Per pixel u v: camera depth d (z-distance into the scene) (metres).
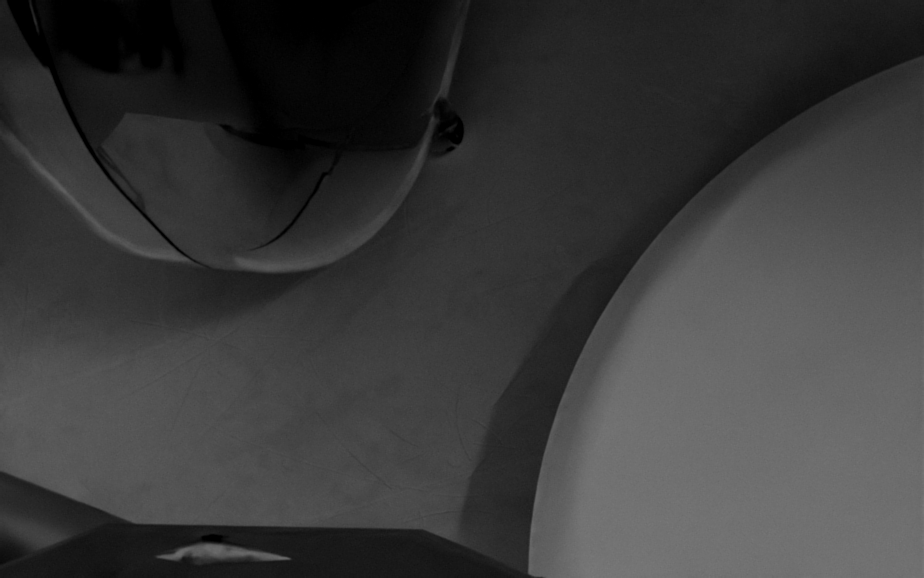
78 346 0.254
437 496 0.236
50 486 0.249
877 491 0.206
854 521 0.206
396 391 0.241
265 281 0.251
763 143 0.224
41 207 0.263
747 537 0.208
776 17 0.246
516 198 0.246
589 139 0.246
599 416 0.216
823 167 0.220
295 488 0.240
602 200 0.243
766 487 0.209
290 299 0.249
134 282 0.255
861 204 0.217
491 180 0.248
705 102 0.244
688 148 0.243
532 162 0.247
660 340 0.217
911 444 0.207
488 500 0.234
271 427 0.244
